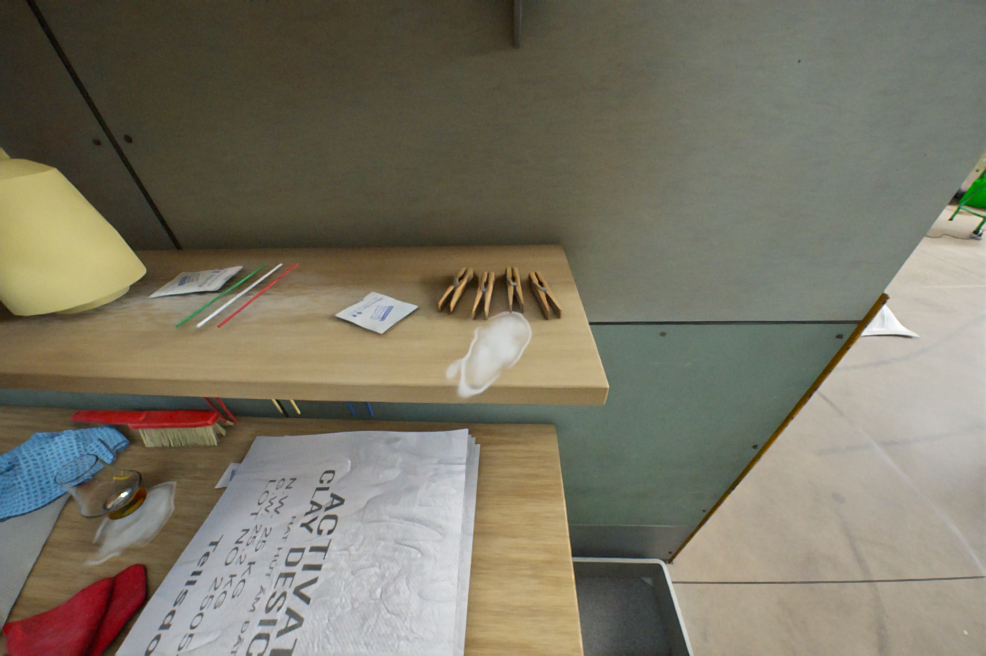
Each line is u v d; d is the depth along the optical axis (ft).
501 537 1.491
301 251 1.342
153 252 1.393
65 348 0.830
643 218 1.243
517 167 1.158
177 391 0.749
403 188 1.219
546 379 0.693
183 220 1.334
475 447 1.858
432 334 0.839
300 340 0.834
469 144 1.121
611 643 2.886
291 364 0.758
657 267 1.361
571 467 2.312
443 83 1.022
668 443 2.094
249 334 0.863
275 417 2.115
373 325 0.870
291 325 0.893
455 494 1.450
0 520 1.542
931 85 0.951
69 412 2.172
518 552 1.437
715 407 1.868
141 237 1.389
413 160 1.160
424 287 1.050
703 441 2.068
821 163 1.098
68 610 1.247
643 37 0.932
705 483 2.377
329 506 1.388
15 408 2.206
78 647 1.112
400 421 2.063
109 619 1.226
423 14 0.925
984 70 0.919
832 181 1.130
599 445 2.137
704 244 1.292
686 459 2.197
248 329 0.882
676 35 0.925
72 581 1.355
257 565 1.205
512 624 1.231
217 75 1.031
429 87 1.029
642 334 1.574
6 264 0.819
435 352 0.779
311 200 1.261
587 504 2.641
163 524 1.561
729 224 1.240
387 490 1.442
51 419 2.122
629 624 2.985
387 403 1.976
